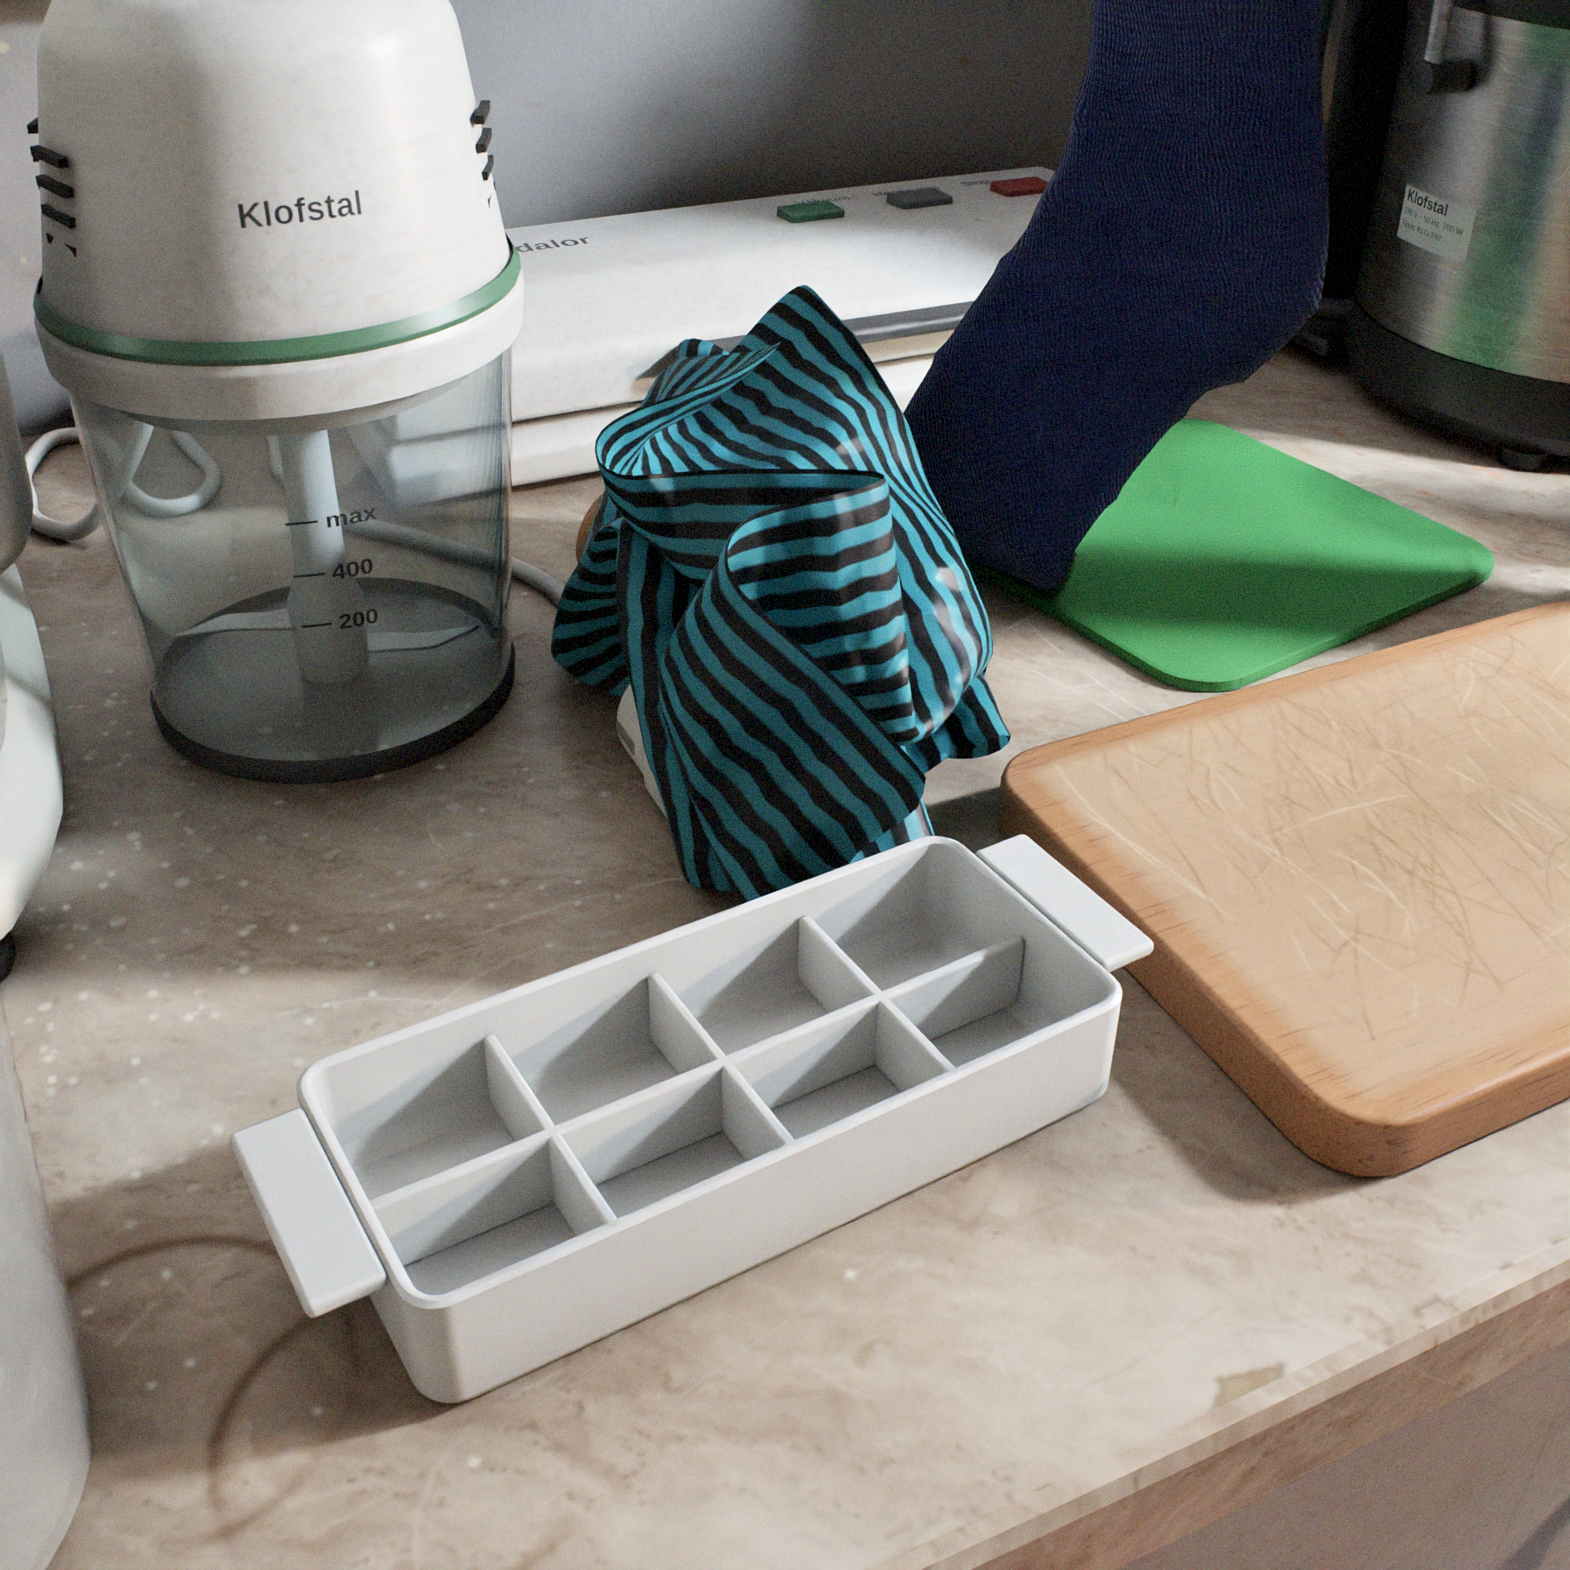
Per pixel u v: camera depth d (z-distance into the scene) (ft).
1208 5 1.561
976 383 1.854
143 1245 1.164
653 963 1.296
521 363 2.093
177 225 1.348
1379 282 2.402
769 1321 1.123
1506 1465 1.489
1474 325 2.263
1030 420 1.836
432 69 1.410
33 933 1.444
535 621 1.913
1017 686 1.809
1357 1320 1.125
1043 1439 1.048
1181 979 1.347
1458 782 1.555
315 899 1.491
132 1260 1.153
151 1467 1.019
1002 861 1.379
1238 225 1.653
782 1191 1.126
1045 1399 1.073
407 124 1.394
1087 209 1.733
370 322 1.416
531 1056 1.273
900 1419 1.060
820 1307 1.133
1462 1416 1.384
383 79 1.365
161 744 1.693
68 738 1.700
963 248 2.384
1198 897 1.415
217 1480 1.013
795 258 2.304
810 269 2.295
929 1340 1.111
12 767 1.441
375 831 1.577
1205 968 1.340
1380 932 1.376
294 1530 0.987
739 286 2.247
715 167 2.622
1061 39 2.774
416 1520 0.995
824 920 1.377
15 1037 1.335
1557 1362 1.421
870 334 2.232
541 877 1.523
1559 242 2.155
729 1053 1.319
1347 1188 1.224
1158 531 2.095
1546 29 2.050
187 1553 0.971
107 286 1.387
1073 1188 1.224
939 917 1.441
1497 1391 1.392
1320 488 2.211
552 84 2.451
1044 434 1.833
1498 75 2.127
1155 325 1.759
